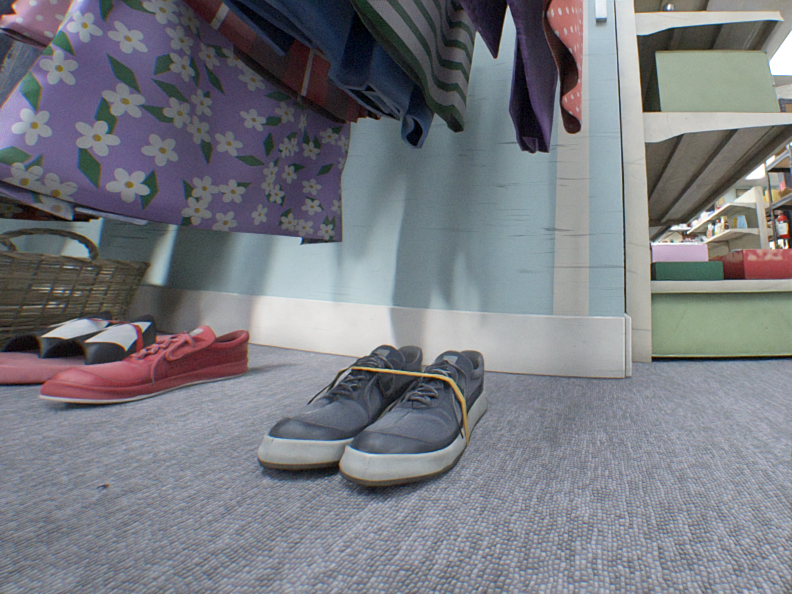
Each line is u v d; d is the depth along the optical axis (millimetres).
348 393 249
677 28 863
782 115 722
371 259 594
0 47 316
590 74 639
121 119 213
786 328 603
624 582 128
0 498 134
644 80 1133
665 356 606
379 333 545
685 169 1107
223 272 627
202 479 174
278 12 234
